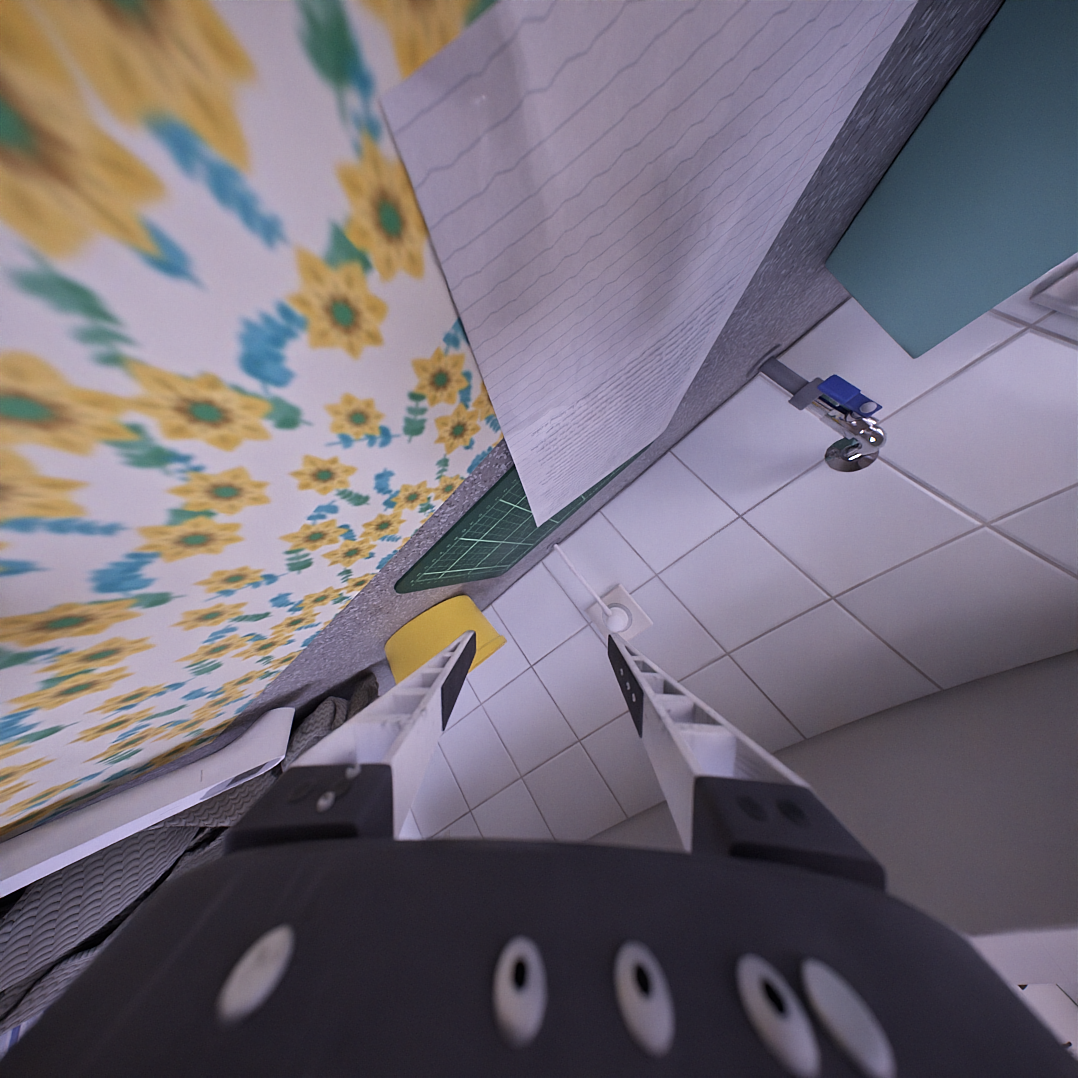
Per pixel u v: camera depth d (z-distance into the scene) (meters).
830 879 0.050
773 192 0.154
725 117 0.109
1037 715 0.302
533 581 0.553
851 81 0.135
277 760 0.280
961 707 0.336
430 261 0.085
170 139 0.055
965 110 0.178
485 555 0.314
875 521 0.379
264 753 0.267
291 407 0.092
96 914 0.261
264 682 0.238
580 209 0.099
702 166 0.116
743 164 0.128
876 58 0.136
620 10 0.075
